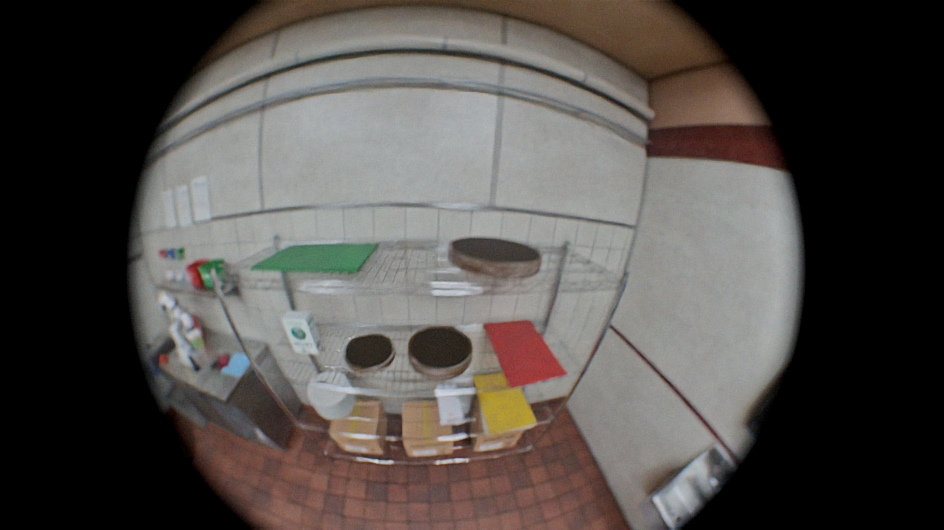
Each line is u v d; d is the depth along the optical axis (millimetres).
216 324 943
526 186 958
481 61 692
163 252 533
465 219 980
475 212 974
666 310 896
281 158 711
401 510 820
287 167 736
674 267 857
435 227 974
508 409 1112
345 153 776
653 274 1011
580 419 1503
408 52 631
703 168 597
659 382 848
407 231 961
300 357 1152
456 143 841
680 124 653
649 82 742
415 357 840
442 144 834
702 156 577
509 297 1183
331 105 672
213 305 887
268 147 669
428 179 886
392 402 1427
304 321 749
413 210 929
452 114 786
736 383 377
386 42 541
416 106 749
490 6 524
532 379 816
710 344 579
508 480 1101
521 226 1033
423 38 555
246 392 755
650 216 1017
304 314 780
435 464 1219
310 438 861
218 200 678
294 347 782
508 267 624
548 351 985
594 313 1363
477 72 715
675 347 795
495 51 623
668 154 791
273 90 554
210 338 878
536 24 609
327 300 1027
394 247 958
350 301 1050
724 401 407
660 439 693
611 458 1006
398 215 926
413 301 1104
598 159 943
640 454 783
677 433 601
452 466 1213
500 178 928
